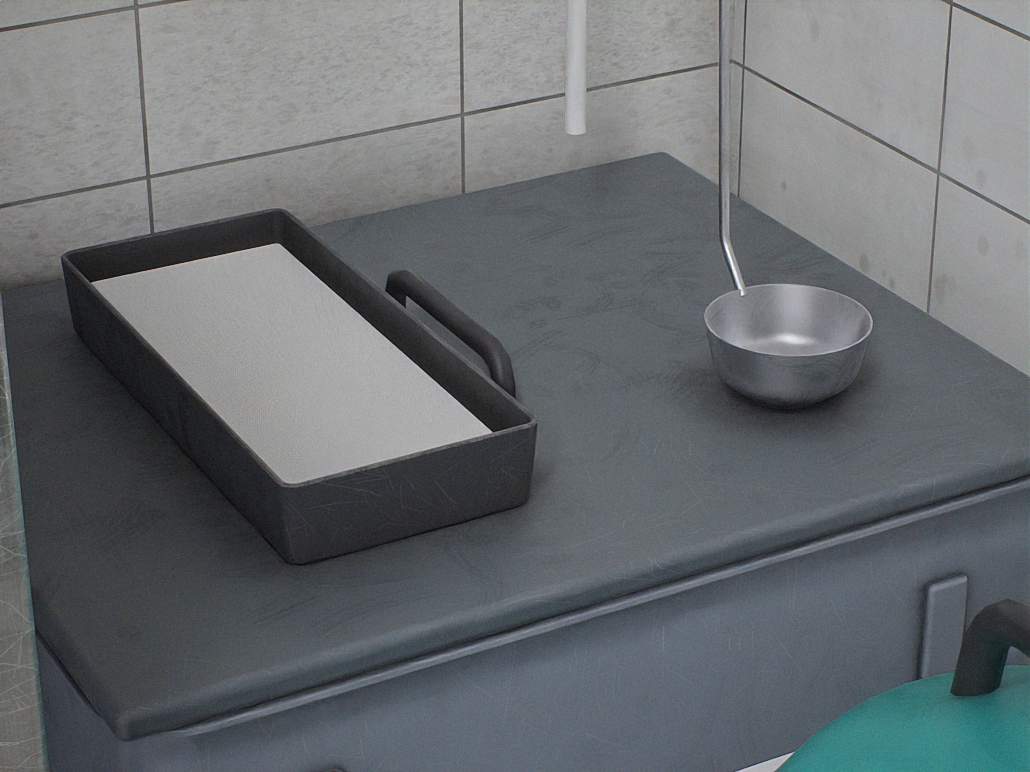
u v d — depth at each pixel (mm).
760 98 1617
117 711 1065
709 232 1496
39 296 1421
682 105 1631
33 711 869
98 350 1343
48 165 1435
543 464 1249
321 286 1356
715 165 1662
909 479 1235
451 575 1158
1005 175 1416
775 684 1255
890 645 1284
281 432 1211
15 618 851
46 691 1200
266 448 1197
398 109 1531
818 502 1216
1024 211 1409
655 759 1236
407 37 1514
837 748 1018
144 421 1290
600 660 1193
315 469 1179
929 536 1266
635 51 1597
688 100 1631
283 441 1203
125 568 1164
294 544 1156
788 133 1598
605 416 1293
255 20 1461
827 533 1216
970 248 1459
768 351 1339
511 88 1563
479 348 1283
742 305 1334
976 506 1274
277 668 1093
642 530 1193
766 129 1619
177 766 1103
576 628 1178
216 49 1457
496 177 1584
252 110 1483
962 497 1252
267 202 1513
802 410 1299
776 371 1270
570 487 1229
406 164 1549
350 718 1134
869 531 1227
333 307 1333
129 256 1381
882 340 1369
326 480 1146
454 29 1527
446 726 1163
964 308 1477
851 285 1431
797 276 1442
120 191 1463
